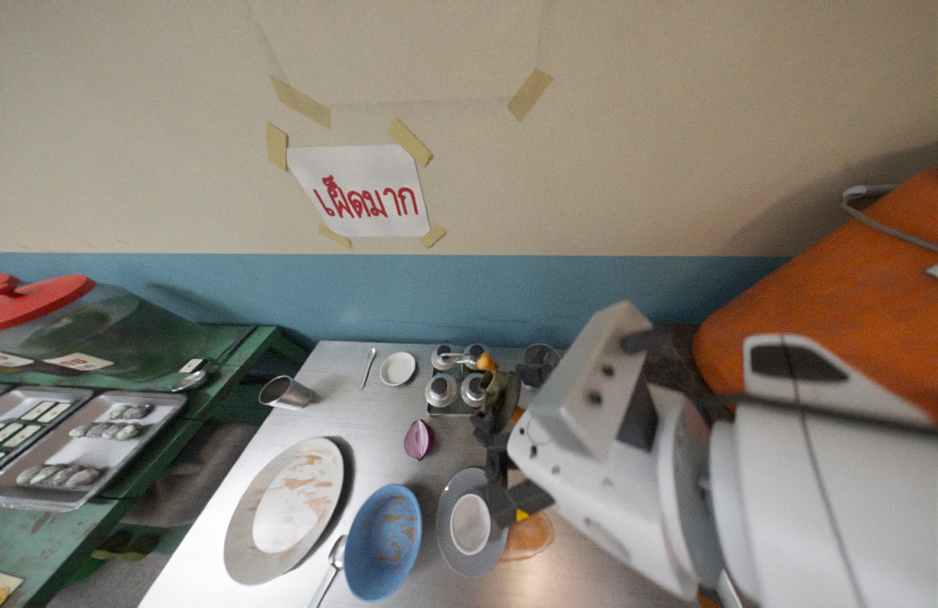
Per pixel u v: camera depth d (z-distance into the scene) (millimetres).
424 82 234
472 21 200
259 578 348
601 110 244
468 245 404
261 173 322
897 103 225
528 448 137
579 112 246
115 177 340
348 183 324
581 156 280
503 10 194
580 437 72
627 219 344
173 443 462
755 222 335
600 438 73
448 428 509
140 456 437
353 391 581
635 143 266
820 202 307
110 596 782
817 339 241
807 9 185
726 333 342
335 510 416
